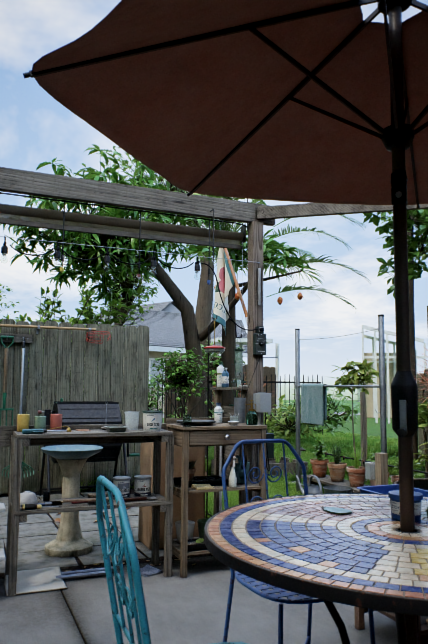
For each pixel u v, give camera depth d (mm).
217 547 1412
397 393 1617
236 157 2376
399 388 1614
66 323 6350
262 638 2648
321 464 6001
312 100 2123
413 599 1076
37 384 6174
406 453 1605
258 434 3750
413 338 8537
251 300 4154
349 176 2474
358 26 1861
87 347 6412
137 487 3647
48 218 3776
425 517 1761
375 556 1346
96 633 2685
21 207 3693
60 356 6293
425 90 2072
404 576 1206
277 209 4194
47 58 1520
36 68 1568
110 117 1826
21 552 3963
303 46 1859
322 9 1723
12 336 6042
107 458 5762
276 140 2293
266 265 7227
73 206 7879
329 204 4135
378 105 2154
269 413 3986
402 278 1656
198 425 3672
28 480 6052
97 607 3000
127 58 1659
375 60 1980
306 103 2022
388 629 2760
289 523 1665
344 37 1897
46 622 2804
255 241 4190
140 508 4289
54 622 2805
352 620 2863
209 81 1848
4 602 3056
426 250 8025
